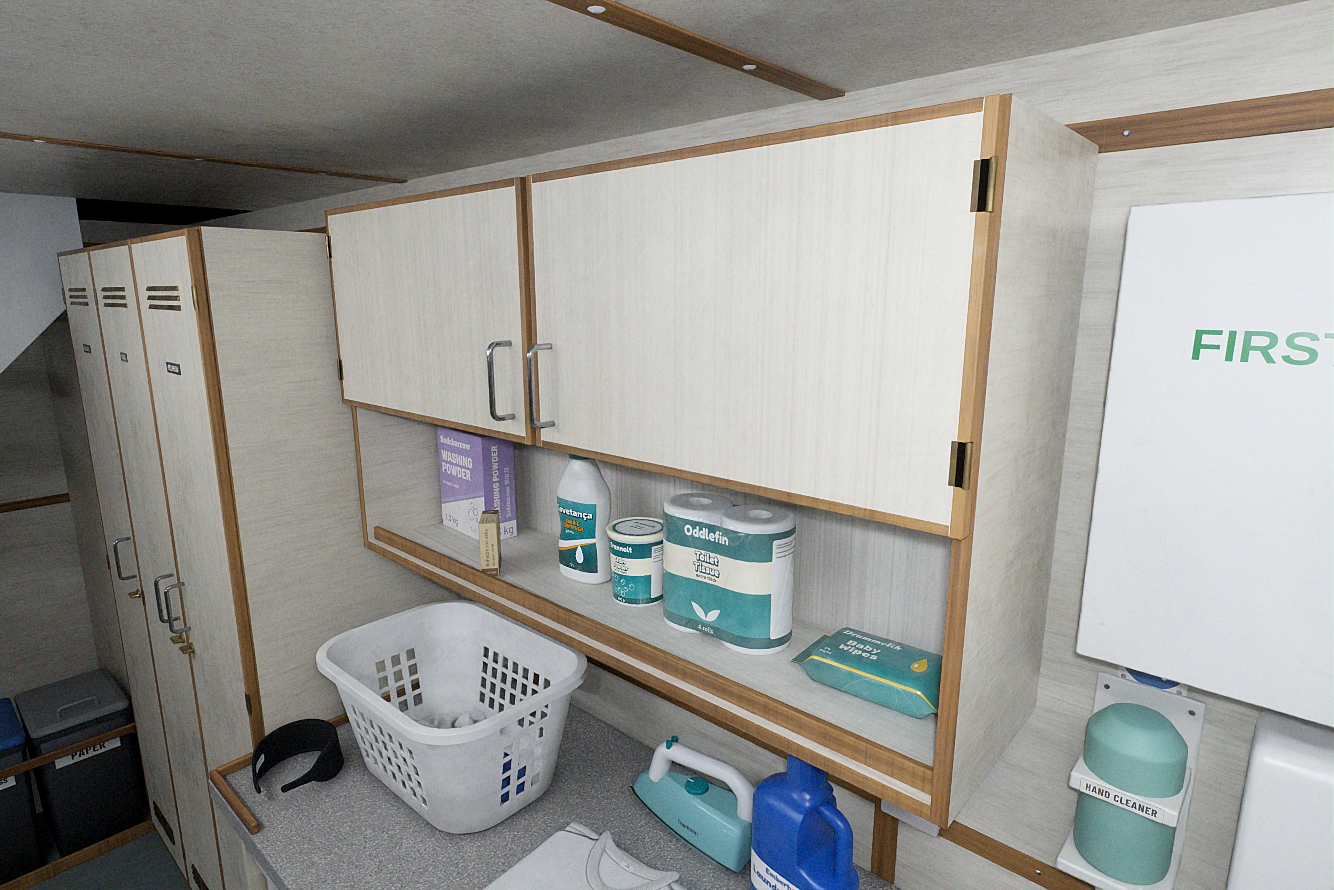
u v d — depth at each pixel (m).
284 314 1.419
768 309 0.771
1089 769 0.840
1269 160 0.731
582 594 1.285
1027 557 0.833
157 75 0.929
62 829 2.377
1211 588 0.689
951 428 0.660
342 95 1.025
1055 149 0.708
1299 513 0.637
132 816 2.523
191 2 0.695
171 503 1.642
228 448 1.378
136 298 1.574
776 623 1.059
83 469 2.545
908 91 0.958
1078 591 0.912
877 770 0.808
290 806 1.333
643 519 1.293
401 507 1.613
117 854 2.427
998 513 0.731
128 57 0.858
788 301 0.754
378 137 1.303
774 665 1.040
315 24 0.753
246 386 1.387
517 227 1.030
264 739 1.415
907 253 0.662
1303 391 0.623
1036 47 0.827
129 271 1.582
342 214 1.375
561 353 1.009
